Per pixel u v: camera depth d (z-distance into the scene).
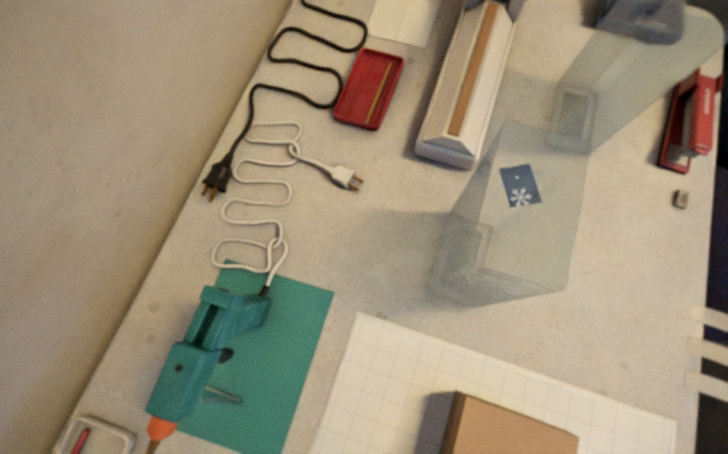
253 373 0.376
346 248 0.417
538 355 0.379
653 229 0.419
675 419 0.359
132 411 0.369
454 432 0.314
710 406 0.657
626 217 0.424
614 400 0.365
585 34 0.505
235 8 0.502
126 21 0.354
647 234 0.417
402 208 0.431
